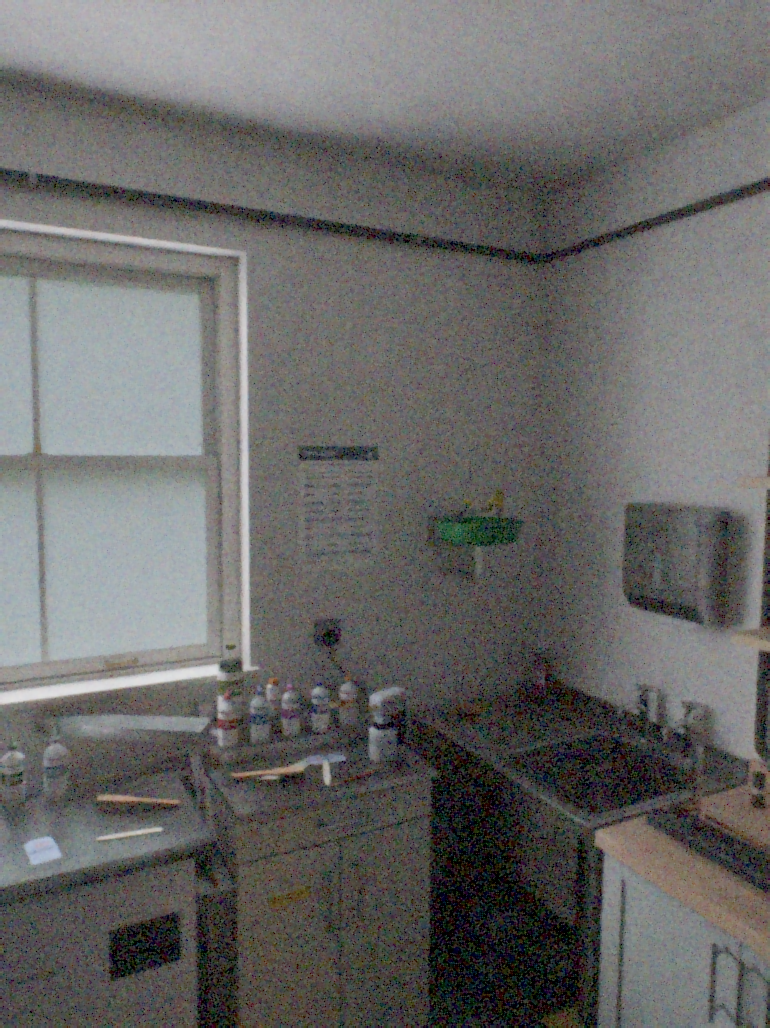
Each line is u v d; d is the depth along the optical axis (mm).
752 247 2080
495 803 2237
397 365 2597
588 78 1922
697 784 1797
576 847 1926
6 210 2008
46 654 2261
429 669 2759
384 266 2544
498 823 2227
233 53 1813
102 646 2350
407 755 2298
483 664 2873
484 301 2744
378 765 2224
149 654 2401
